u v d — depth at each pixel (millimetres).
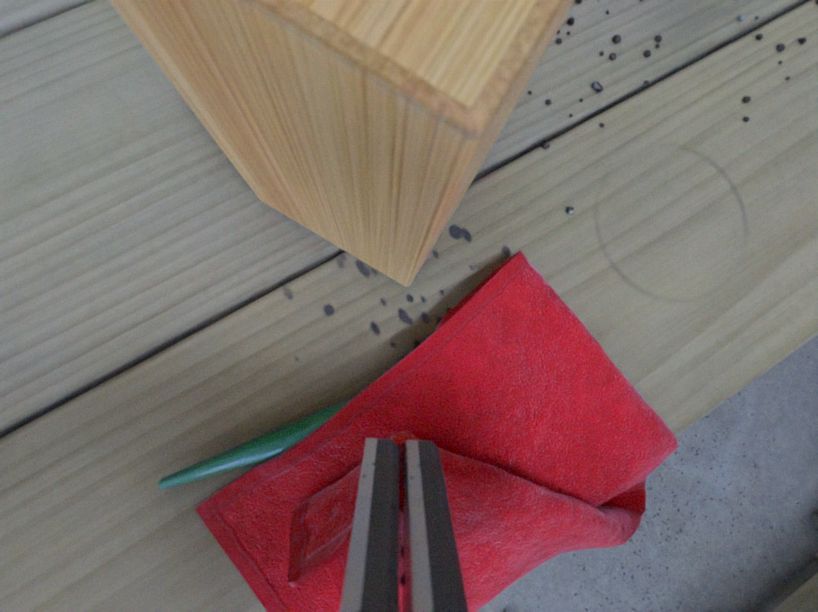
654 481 1054
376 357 140
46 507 124
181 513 128
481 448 127
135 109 141
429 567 61
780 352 158
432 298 145
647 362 151
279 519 129
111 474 127
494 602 977
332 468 128
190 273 137
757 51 172
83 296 132
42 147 136
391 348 141
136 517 127
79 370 130
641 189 159
